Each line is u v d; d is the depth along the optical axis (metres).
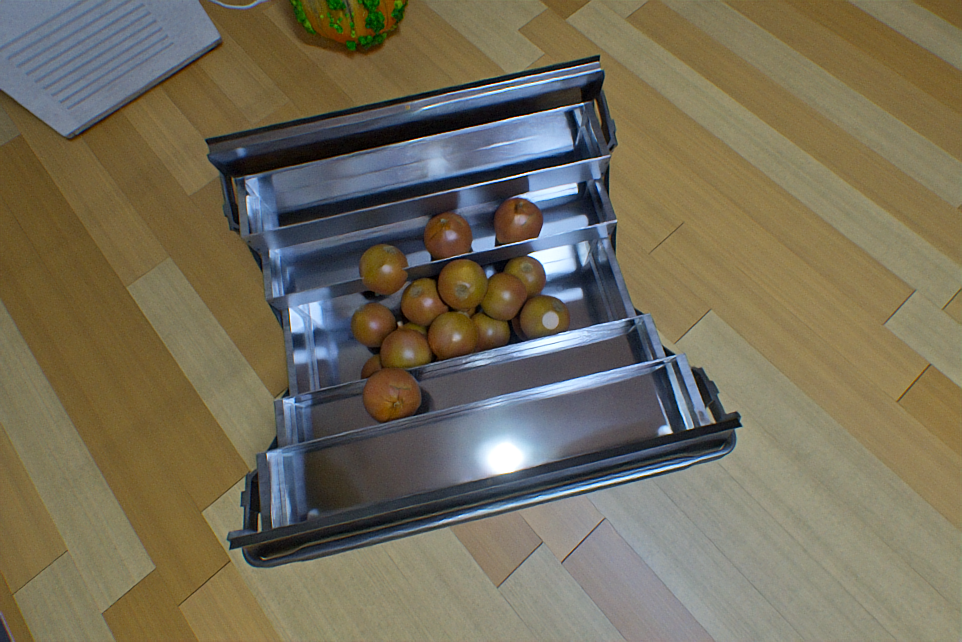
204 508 0.718
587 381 0.587
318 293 0.668
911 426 0.713
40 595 0.690
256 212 0.684
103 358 0.798
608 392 0.585
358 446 0.577
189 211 0.881
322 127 0.582
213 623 0.669
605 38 0.967
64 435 0.761
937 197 0.827
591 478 0.497
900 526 0.672
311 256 0.718
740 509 0.687
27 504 0.730
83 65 0.843
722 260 0.807
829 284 0.786
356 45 0.938
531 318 0.643
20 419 0.772
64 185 0.910
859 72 0.916
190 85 0.974
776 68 0.927
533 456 0.565
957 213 0.816
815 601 0.648
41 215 0.891
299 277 0.708
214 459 0.739
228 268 0.841
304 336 0.770
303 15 0.884
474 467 0.564
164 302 0.826
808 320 0.769
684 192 0.851
